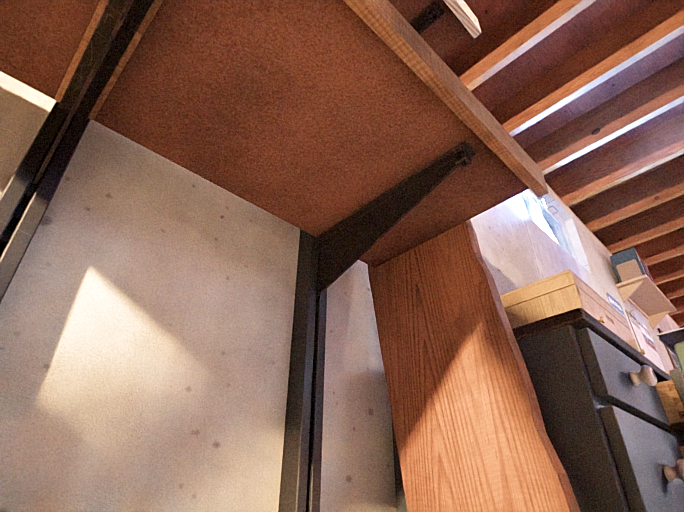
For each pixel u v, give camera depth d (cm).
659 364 288.2
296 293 74.6
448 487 60.5
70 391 46.3
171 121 56.0
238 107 54.2
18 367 43.9
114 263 55.1
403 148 60.3
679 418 76.0
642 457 56.2
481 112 55.1
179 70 49.8
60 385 45.9
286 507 56.3
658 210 313.8
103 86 50.7
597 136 235.2
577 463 54.9
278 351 68.1
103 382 48.9
